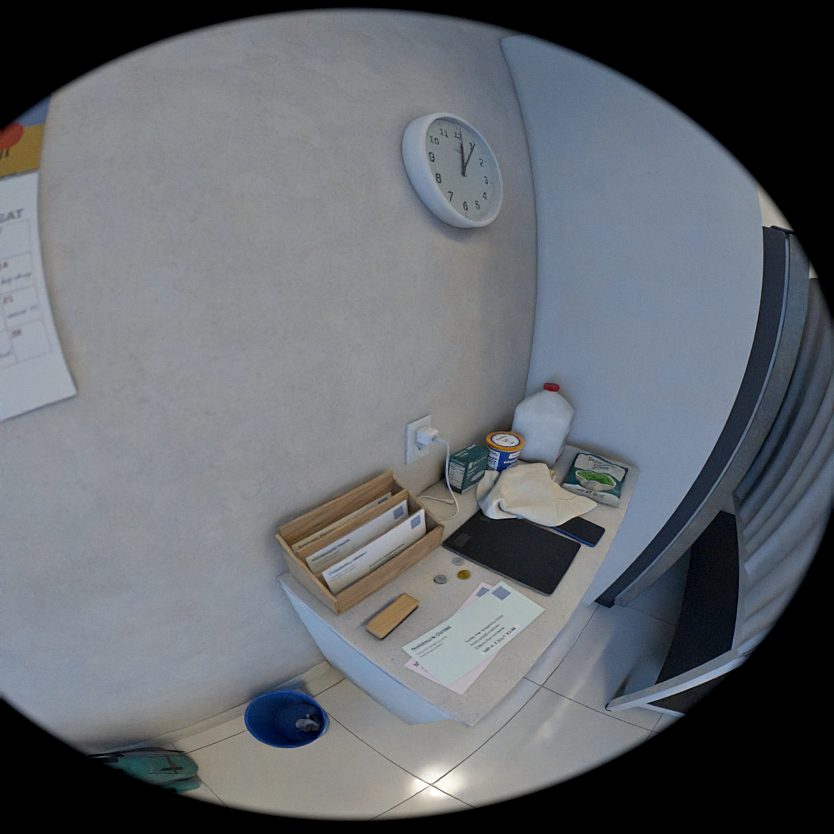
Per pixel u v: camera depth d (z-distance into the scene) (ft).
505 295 2.366
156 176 0.715
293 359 1.375
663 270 1.759
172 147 0.682
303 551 1.545
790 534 0.948
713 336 1.644
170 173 0.737
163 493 1.184
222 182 0.865
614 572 3.033
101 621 1.087
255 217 1.010
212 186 0.852
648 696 1.295
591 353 2.612
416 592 1.651
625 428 2.590
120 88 0.406
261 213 1.016
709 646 1.556
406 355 1.834
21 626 0.769
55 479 0.867
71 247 0.665
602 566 3.163
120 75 0.360
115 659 1.168
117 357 0.913
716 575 2.504
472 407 2.597
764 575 1.025
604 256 2.100
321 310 1.369
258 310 1.187
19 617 0.767
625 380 2.444
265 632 1.980
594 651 2.688
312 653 2.645
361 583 1.513
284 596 1.947
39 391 0.753
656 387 2.224
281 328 1.282
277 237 1.102
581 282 2.384
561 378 2.954
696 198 1.173
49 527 0.874
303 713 2.427
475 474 2.445
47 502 0.857
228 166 0.842
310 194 1.093
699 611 2.123
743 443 1.675
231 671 1.914
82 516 0.966
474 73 1.194
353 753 1.856
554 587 1.499
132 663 1.256
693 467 2.096
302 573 1.555
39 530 0.845
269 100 0.749
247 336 1.201
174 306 0.977
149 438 1.082
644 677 1.961
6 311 0.596
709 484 2.023
